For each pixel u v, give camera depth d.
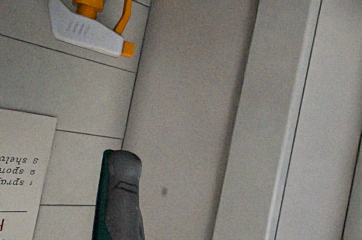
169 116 0.543
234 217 0.413
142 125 0.587
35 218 0.537
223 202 0.428
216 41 0.498
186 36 0.543
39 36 0.514
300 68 0.385
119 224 0.107
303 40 0.386
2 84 0.492
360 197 0.474
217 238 0.426
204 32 0.517
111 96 0.595
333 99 0.433
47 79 0.528
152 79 0.586
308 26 0.386
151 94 0.582
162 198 0.527
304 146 0.406
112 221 0.107
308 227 0.431
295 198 0.406
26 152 0.518
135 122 0.601
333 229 0.469
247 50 0.457
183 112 0.523
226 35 0.486
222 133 0.466
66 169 0.562
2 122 0.494
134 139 0.596
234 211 0.415
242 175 0.414
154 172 0.548
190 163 0.498
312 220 0.434
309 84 0.398
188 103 0.518
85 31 0.416
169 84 0.554
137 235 0.108
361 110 0.480
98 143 0.590
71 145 0.562
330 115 0.433
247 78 0.430
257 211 0.393
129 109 0.622
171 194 0.515
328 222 0.459
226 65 0.478
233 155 0.427
